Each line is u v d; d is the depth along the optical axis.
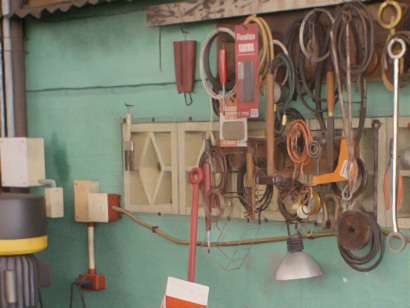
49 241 3.563
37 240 2.929
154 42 3.096
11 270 2.909
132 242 3.266
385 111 2.560
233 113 2.779
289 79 2.578
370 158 2.681
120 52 3.205
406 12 2.425
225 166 2.865
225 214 2.982
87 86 3.332
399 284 2.588
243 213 2.932
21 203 2.874
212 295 3.047
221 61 2.766
